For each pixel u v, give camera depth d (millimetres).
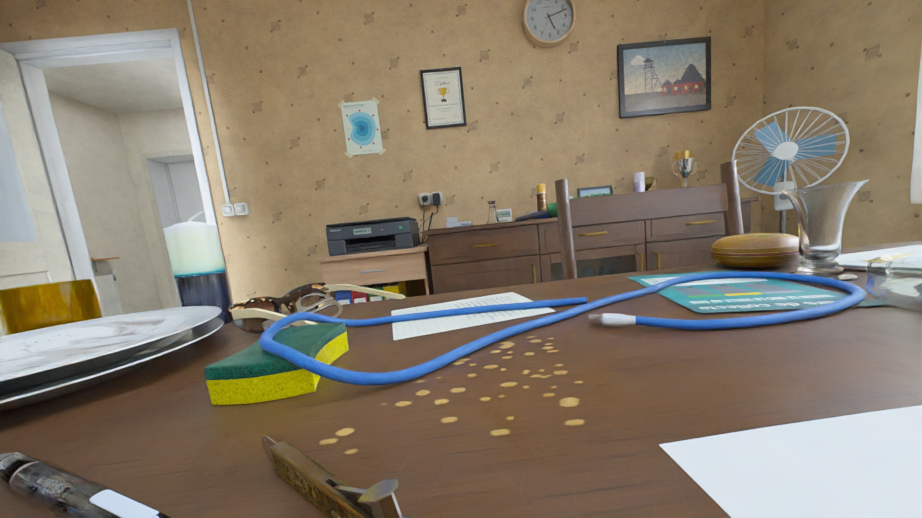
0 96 1694
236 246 1940
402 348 288
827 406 152
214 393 215
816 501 105
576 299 370
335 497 111
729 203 648
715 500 110
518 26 1843
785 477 115
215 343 365
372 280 1595
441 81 1858
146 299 3863
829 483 111
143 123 3769
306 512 122
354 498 107
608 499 115
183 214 4161
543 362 230
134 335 362
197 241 430
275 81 1833
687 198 652
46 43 1753
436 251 1525
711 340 239
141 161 3809
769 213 1979
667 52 1878
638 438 144
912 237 1369
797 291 334
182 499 135
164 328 364
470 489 125
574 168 1956
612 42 1873
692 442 137
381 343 307
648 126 1941
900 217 1399
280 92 1841
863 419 140
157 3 1761
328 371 202
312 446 162
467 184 1944
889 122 1403
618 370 208
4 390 235
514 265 1552
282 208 1922
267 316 333
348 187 1921
